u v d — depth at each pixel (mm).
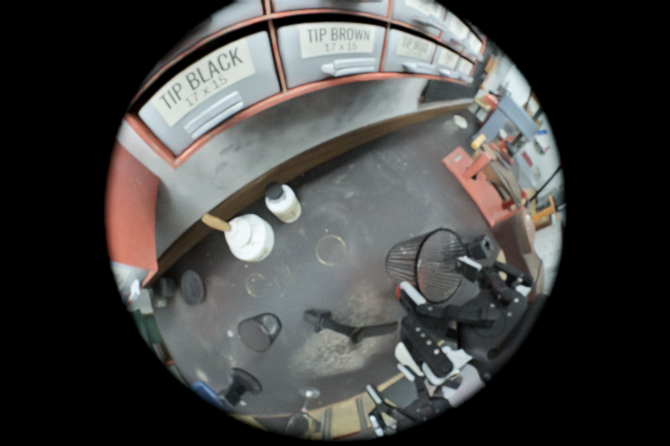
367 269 341
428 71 115
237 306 295
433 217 388
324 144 398
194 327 243
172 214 236
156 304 201
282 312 298
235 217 391
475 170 365
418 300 101
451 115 638
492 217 371
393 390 640
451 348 765
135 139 69
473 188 417
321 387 208
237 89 73
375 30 69
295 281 330
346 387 208
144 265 75
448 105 566
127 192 68
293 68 83
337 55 87
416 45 91
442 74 153
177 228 275
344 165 454
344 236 372
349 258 351
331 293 320
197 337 229
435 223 381
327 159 457
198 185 252
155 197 136
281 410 148
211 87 57
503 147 536
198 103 59
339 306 307
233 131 223
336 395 194
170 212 228
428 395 67
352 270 340
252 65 63
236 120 91
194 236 327
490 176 348
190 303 252
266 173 363
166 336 184
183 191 228
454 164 457
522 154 1594
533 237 104
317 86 107
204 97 59
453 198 413
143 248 83
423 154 482
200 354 201
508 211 392
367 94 326
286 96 100
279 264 345
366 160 463
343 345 267
